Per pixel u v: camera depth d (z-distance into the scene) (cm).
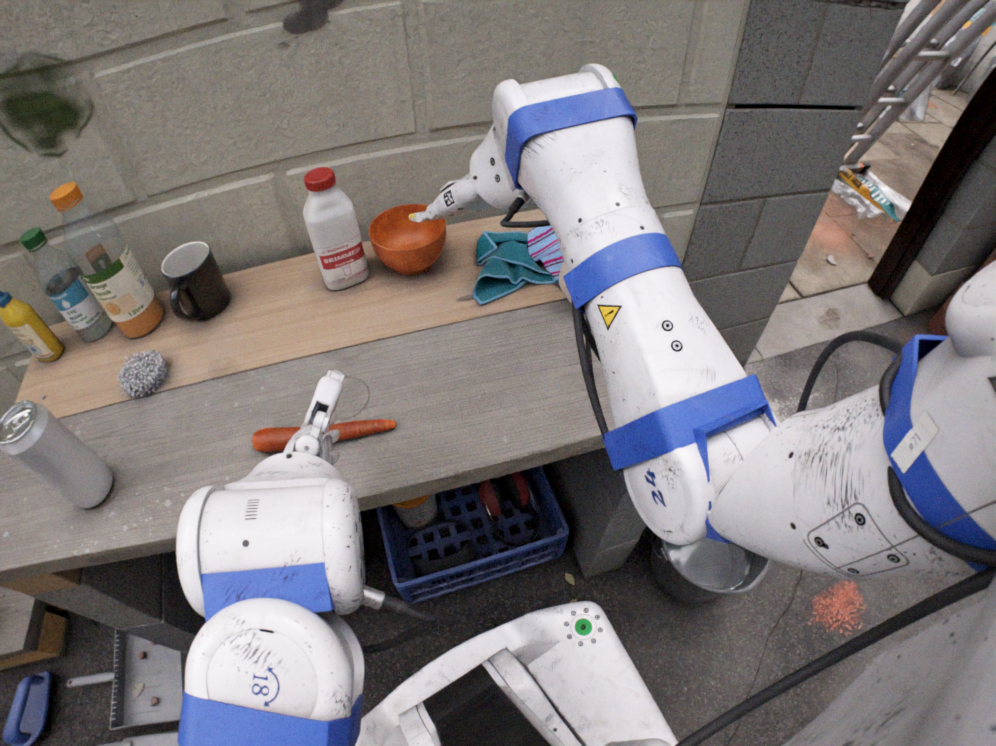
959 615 6.5
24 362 79.9
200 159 66.5
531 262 77.3
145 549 52.3
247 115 64.2
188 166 66.5
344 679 21.6
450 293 75.5
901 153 271.7
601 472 90.1
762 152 94.8
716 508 28.4
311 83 63.9
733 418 31.0
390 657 109.5
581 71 41.1
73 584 55.6
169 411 62.7
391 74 66.5
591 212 36.2
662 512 33.5
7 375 80.6
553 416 62.1
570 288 37.9
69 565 50.8
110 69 52.3
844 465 19.5
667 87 78.9
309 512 25.9
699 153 91.6
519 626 83.7
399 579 106.8
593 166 36.6
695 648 109.0
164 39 52.4
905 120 310.9
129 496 54.7
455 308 73.6
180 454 58.6
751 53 76.5
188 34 53.2
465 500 133.3
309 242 83.6
